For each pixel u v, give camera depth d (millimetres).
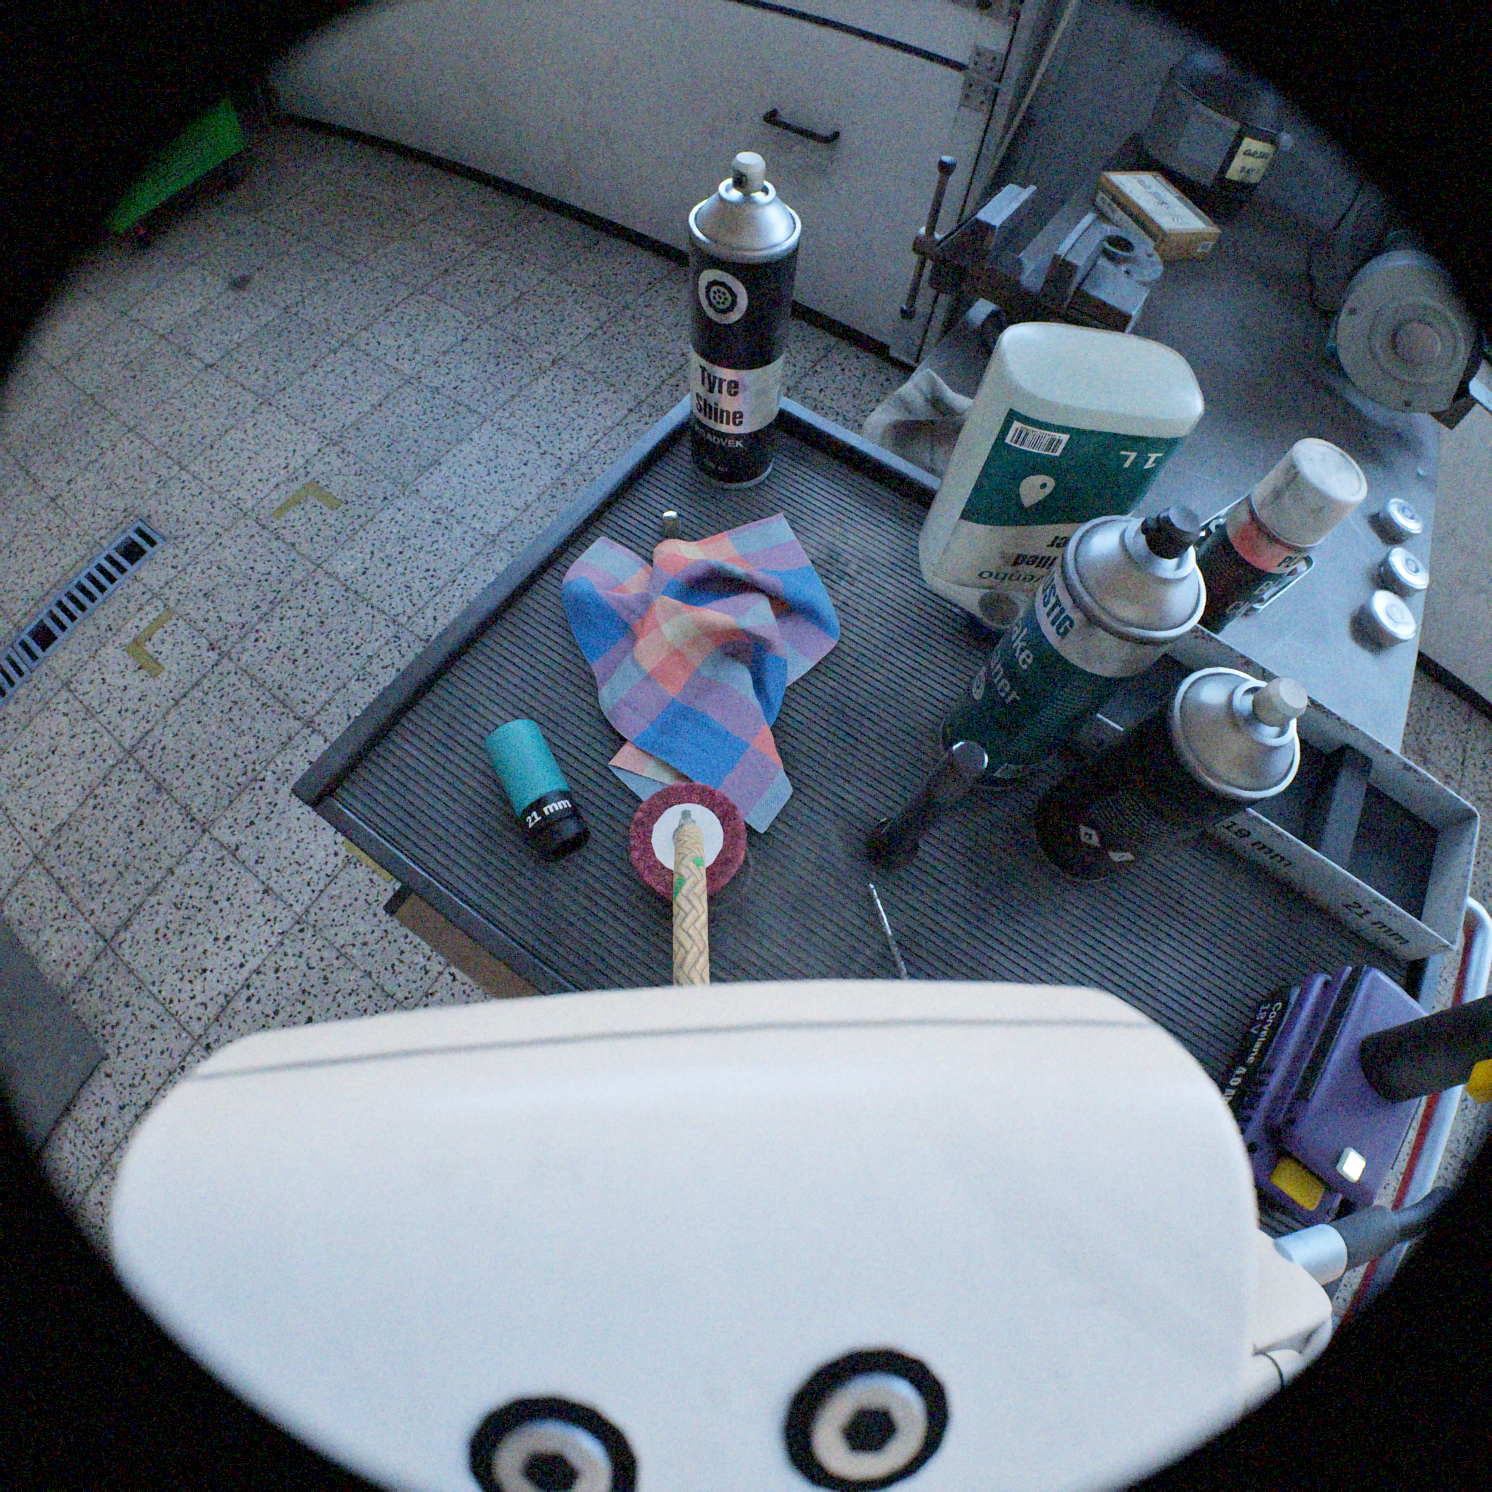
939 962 432
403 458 1827
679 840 246
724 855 397
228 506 1736
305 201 2318
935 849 462
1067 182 1479
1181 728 321
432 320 2055
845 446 575
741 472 553
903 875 453
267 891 1364
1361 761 471
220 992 1280
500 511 1773
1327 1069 341
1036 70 1319
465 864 437
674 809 406
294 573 1665
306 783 437
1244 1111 370
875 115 1538
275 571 1664
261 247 2196
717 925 433
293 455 1814
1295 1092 352
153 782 1433
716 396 490
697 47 1608
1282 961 445
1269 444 836
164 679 1531
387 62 2090
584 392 1958
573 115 1955
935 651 522
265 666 1561
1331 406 884
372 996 1304
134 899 1333
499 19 1778
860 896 447
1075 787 412
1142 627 303
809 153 1700
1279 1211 365
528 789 423
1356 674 703
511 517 1768
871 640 522
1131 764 354
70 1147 1126
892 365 2086
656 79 1735
